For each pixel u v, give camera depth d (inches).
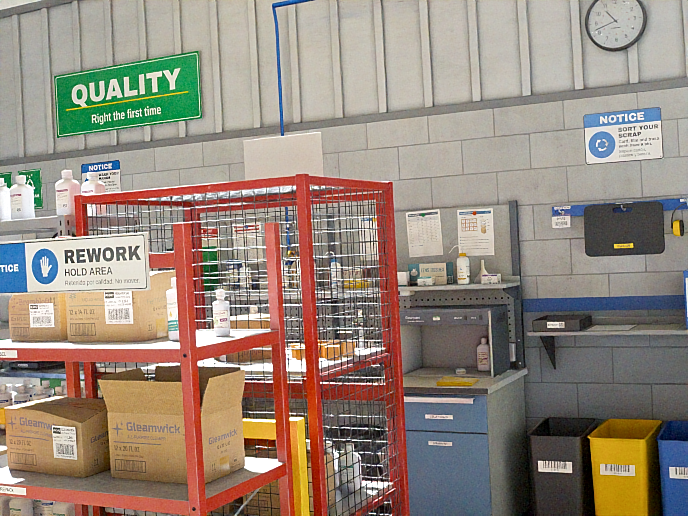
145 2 259.58
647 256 201.30
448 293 220.40
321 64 235.94
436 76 222.52
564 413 210.38
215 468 110.10
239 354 138.24
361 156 230.58
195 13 252.30
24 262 110.60
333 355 135.68
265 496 132.89
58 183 146.22
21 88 280.54
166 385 107.99
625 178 202.82
